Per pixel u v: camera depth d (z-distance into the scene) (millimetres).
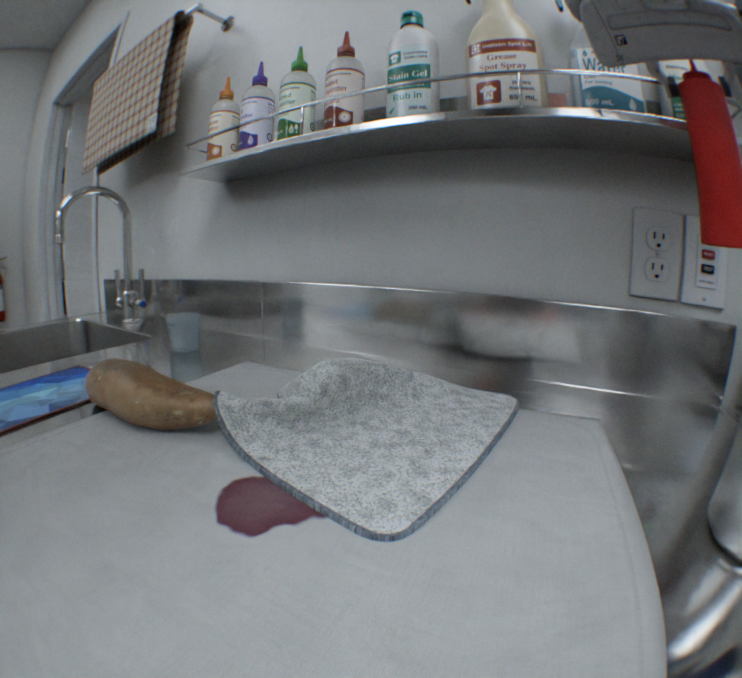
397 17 437
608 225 376
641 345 368
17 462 190
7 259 1617
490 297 454
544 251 423
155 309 837
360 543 170
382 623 121
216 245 705
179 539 160
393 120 376
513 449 266
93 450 231
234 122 557
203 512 184
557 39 341
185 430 283
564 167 388
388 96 405
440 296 487
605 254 385
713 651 51
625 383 385
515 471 234
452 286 492
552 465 238
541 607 121
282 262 628
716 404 320
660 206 337
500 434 283
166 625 107
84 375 395
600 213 378
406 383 361
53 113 1274
